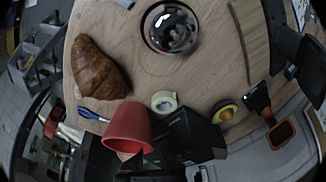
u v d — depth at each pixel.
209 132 0.243
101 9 0.103
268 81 0.202
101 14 0.109
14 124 0.330
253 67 0.158
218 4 0.102
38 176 1.255
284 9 0.050
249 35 0.116
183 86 0.209
